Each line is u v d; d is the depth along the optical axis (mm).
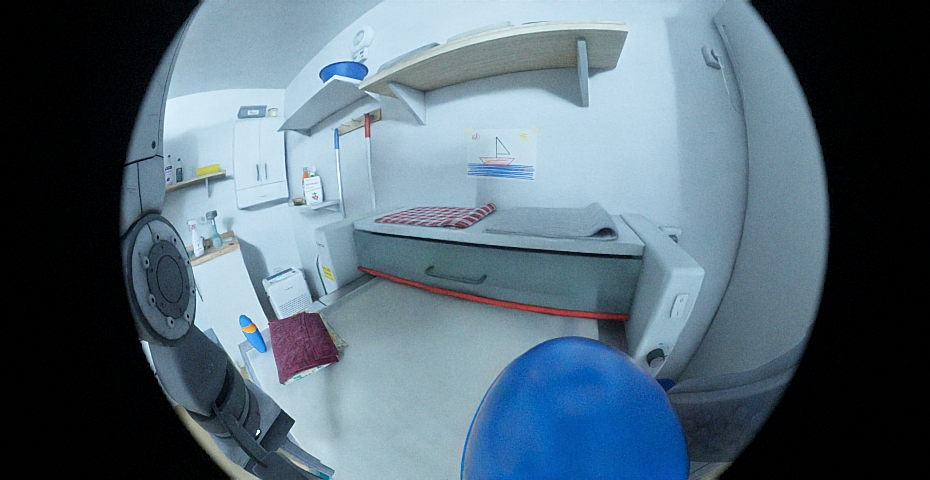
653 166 518
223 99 751
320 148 1175
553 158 653
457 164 799
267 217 1444
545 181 684
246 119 942
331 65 656
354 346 363
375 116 890
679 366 561
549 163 663
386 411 228
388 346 376
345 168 1089
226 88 725
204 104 567
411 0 664
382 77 564
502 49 461
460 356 356
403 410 235
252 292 950
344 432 171
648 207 555
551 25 343
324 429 164
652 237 343
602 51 397
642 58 422
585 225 438
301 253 1732
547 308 422
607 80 506
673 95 415
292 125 993
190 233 662
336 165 1044
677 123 438
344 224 626
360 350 355
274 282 1116
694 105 384
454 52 470
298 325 339
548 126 632
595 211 490
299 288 1290
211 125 722
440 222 545
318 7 558
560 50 439
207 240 834
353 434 172
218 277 700
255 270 1309
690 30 264
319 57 1028
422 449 171
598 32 315
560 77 567
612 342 334
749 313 243
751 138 251
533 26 361
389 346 376
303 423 158
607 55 412
